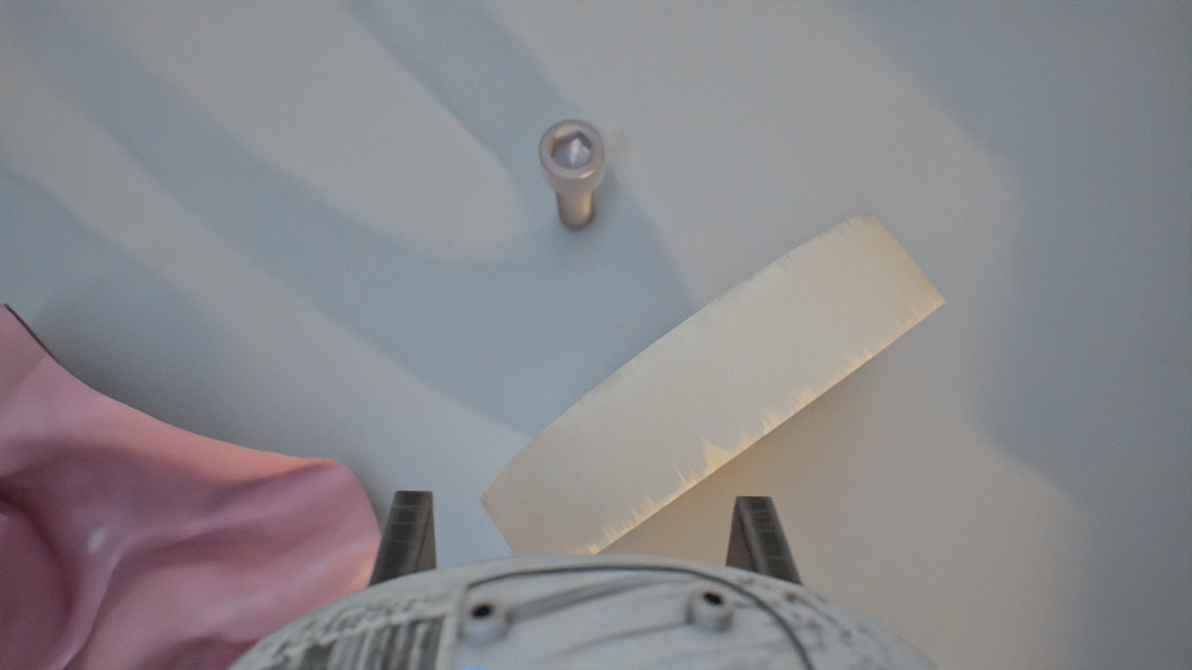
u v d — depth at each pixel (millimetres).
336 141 272
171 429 197
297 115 275
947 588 239
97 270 262
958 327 257
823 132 273
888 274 156
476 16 283
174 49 281
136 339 257
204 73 278
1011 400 252
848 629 64
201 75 278
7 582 203
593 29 282
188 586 201
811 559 241
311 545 214
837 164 270
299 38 281
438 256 263
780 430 250
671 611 60
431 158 271
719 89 276
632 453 143
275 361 255
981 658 234
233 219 266
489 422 250
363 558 211
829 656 59
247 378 254
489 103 275
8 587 203
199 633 198
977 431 249
